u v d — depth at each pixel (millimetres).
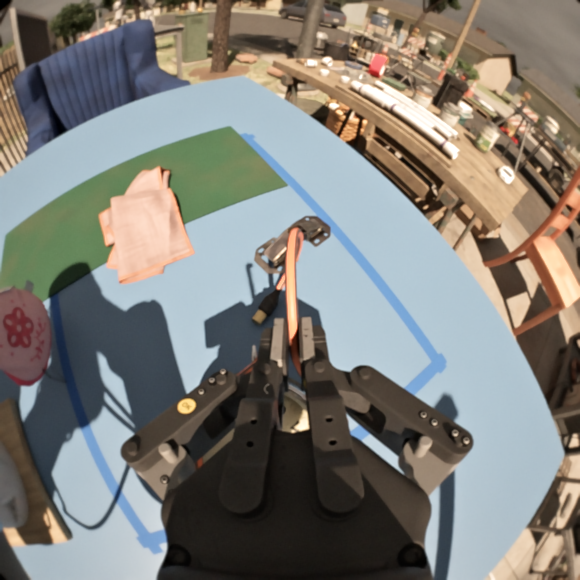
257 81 2335
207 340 256
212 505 56
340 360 268
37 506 107
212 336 259
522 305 1403
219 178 357
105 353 228
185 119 439
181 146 387
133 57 769
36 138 546
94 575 91
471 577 133
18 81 352
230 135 416
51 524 103
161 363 237
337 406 83
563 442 804
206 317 266
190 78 2278
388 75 3413
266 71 2579
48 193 310
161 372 233
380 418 102
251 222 331
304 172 393
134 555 130
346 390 102
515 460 226
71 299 244
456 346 295
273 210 345
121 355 231
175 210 302
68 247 270
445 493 207
